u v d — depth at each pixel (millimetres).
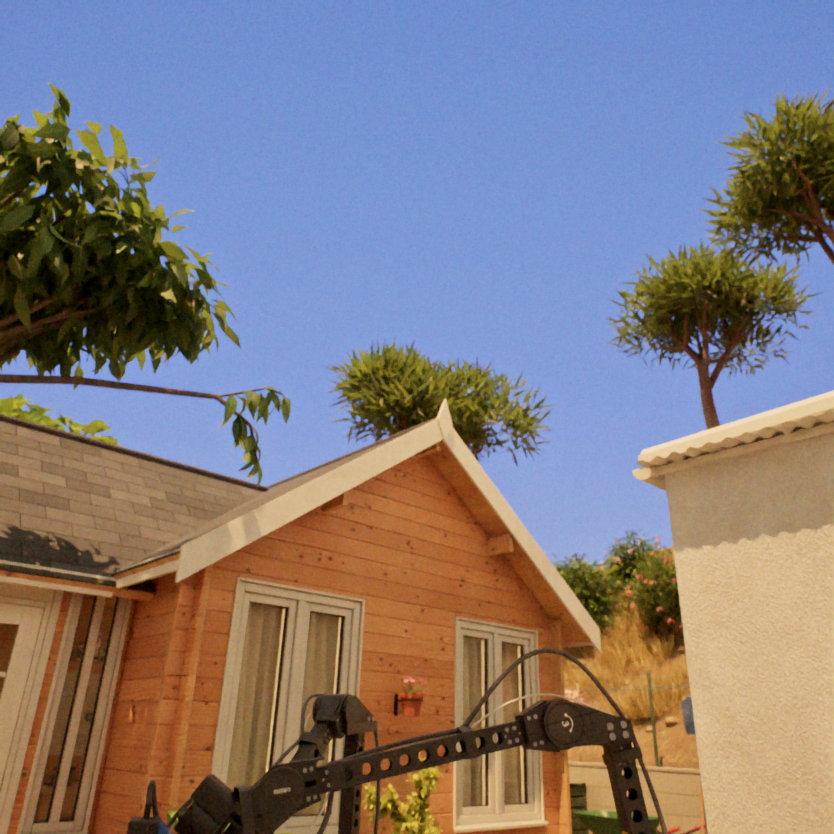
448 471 5495
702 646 2771
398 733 4561
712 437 2970
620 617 11556
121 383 3764
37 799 3816
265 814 903
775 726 2499
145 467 5631
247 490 6263
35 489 4567
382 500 5030
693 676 2762
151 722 3816
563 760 5453
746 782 2515
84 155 3294
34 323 3604
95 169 3236
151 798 920
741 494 2836
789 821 2384
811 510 2624
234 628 4000
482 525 5675
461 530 5502
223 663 3897
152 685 3940
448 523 5425
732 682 2649
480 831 4797
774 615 2610
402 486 5204
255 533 3928
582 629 5739
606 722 1004
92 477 5070
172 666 3705
